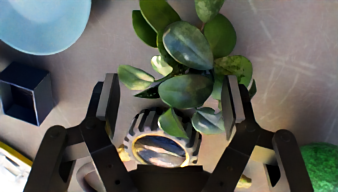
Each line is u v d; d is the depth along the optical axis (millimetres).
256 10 191
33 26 232
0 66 280
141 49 232
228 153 127
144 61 239
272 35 200
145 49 231
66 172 148
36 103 258
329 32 187
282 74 217
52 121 316
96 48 241
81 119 302
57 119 311
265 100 236
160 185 123
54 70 267
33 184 121
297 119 241
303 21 187
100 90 170
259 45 207
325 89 216
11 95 283
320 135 246
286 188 123
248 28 201
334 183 177
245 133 141
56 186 130
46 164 129
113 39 232
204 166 306
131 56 238
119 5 211
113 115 168
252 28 200
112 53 240
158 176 126
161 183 124
